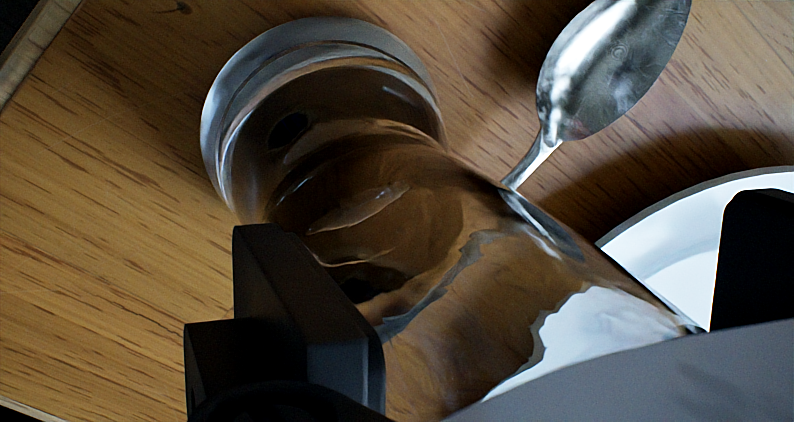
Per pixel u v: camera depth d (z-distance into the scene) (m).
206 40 0.227
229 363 0.080
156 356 0.275
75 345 0.265
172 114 0.235
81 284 0.255
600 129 0.261
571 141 0.275
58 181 0.236
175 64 0.228
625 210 0.296
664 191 0.297
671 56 0.269
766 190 0.122
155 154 0.240
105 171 0.238
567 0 0.249
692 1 0.260
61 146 0.231
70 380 0.271
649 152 0.286
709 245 0.304
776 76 0.284
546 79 0.253
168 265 0.259
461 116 0.260
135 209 0.247
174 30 0.223
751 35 0.273
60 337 0.262
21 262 0.246
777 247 0.116
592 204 0.291
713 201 0.281
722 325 0.127
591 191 0.288
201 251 0.260
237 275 0.100
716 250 0.308
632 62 0.259
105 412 0.281
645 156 0.286
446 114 0.258
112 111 0.230
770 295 0.117
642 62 0.258
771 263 0.117
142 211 0.248
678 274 0.309
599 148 0.280
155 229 0.252
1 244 0.241
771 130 0.295
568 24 0.240
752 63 0.278
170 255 0.258
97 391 0.276
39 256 0.246
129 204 0.245
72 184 0.238
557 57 0.252
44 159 0.232
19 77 0.220
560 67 0.255
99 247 0.250
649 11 0.252
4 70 0.220
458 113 0.259
